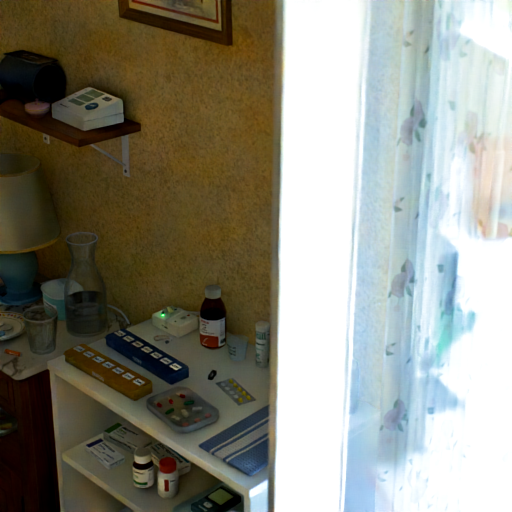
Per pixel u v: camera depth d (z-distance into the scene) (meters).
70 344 2.457
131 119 2.385
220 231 2.276
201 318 2.227
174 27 2.173
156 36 2.242
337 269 1.161
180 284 2.431
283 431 1.188
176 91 2.247
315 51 1.028
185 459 2.225
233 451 1.908
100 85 2.431
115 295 2.635
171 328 2.295
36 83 2.561
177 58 2.214
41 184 2.537
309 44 1.021
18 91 2.496
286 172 1.061
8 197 2.484
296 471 1.222
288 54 1.013
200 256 2.349
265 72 2.044
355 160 1.120
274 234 1.150
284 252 1.097
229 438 1.944
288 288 1.117
